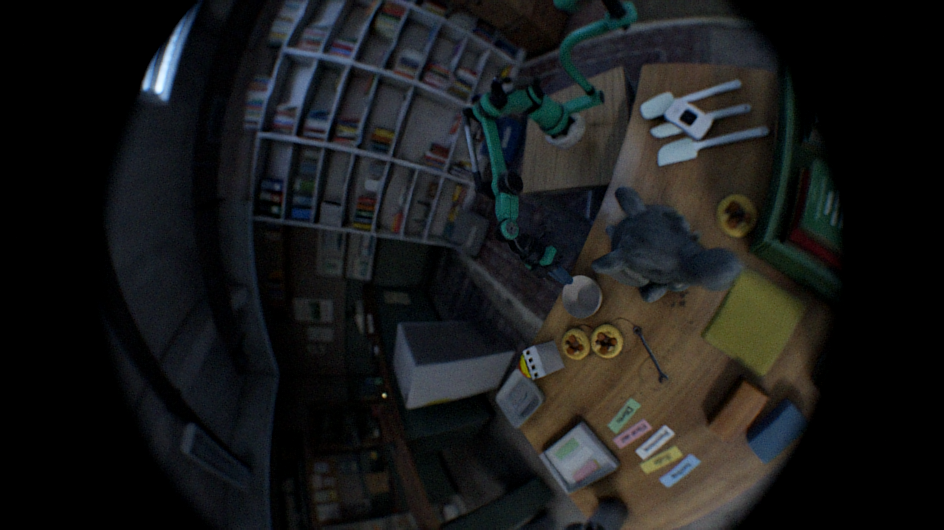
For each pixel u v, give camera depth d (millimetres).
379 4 1010
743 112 147
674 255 181
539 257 404
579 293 492
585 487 338
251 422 1759
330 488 1596
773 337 122
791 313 98
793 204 92
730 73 140
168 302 812
